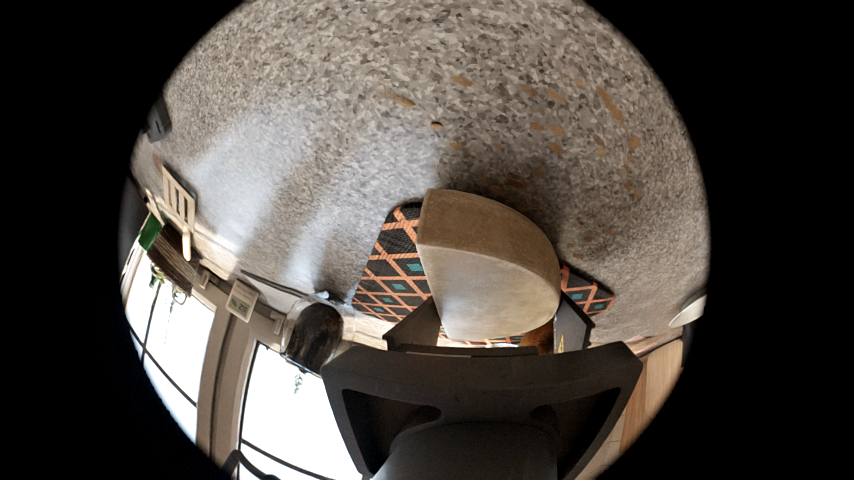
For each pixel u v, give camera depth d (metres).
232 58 0.054
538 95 0.061
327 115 0.086
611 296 0.140
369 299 0.239
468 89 0.067
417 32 0.052
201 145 0.106
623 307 0.158
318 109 0.084
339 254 0.183
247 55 0.055
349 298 0.266
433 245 0.085
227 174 0.130
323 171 0.115
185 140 0.101
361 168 0.109
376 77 0.070
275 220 0.166
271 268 0.263
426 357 0.071
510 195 0.102
